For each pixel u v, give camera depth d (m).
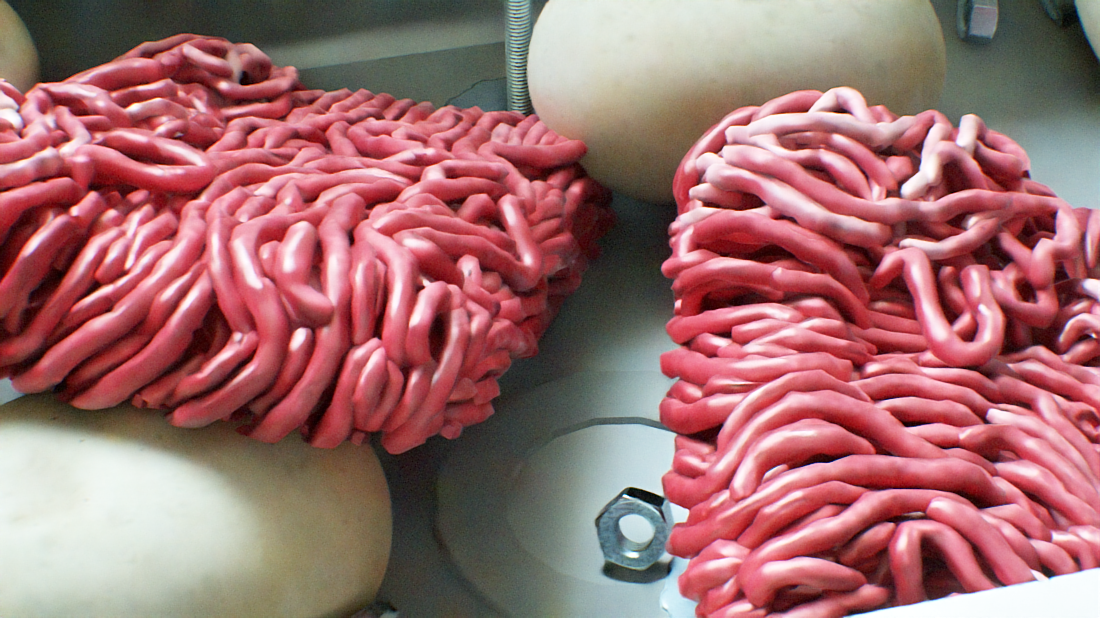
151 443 0.377
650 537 0.443
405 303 0.369
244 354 0.368
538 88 0.473
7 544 0.366
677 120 0.460
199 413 0.370
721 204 0.410
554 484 0.453
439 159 0.436
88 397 0.373
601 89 0.461
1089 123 0.535
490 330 0.384
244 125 0.455
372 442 0.462
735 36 0.459
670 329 0.402
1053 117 0.536
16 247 0.381
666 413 0.391
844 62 0.466
